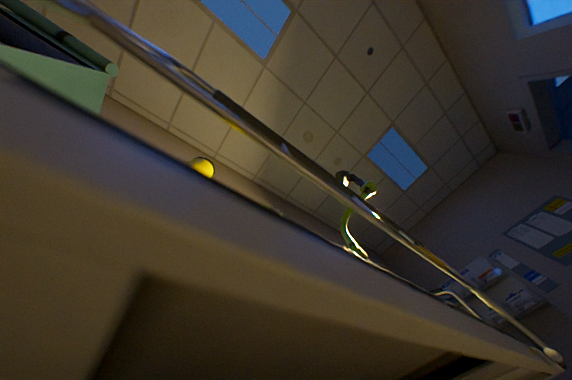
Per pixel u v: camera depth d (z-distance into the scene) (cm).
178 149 170.6
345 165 238.7
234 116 23.8
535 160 229.5
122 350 18.3
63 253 7.0
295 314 20.1
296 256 11.3
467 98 222.1
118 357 18.8
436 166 264.2
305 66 178.8
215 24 153.6
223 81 173.7
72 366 10.8
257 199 194.0
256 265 9.0
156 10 143.8
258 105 188.4
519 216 215.6
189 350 20.3
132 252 7.5
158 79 164.8
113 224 6.7
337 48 176.0
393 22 173.3
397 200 282.8
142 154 9.6
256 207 19.6
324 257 13.7
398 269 301.7
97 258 7.6
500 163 259.5
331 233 262.7
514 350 30.7
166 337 18.4
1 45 43.5
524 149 232.3
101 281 8.0
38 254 6.8
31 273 7.2
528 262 191.6
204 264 8.4
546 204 201.9
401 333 16.5
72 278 7.6
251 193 196.8
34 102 7.6
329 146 222.5
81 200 6.1
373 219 36.5
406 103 212.6
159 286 14.7
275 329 21.0
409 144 238.7
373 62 186.8
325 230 256.3
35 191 5.8
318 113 201.9
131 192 7.2
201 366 22.7
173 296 15.5
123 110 162.5
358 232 303.6
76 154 6.9
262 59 170.0
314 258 12.5
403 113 218.0
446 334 18.7
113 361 19.1
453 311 26.0
